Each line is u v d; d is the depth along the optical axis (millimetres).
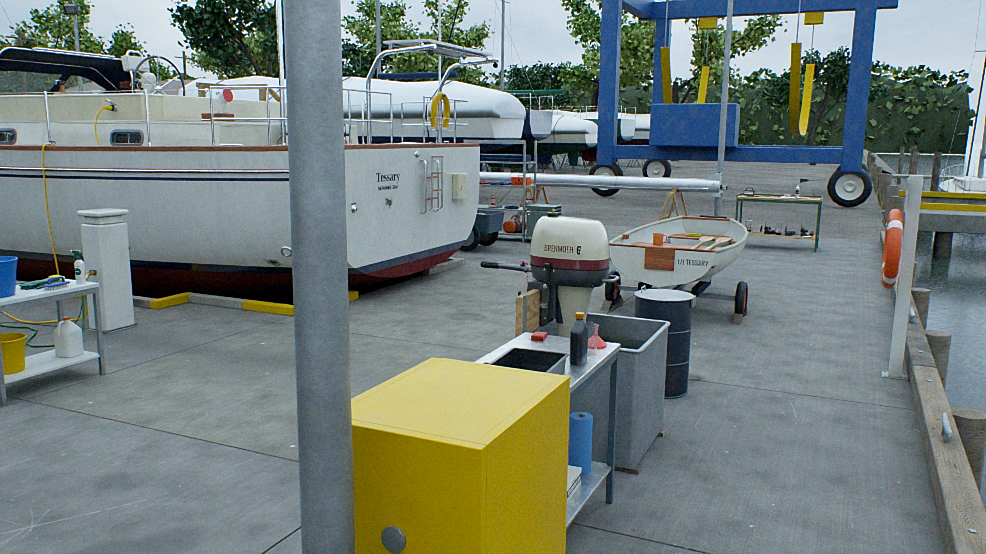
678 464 4372
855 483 4156
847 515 3802
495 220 12218
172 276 8453
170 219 8039
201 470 4226
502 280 9836
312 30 1511
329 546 1705
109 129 8850
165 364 6138
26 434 4698
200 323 7461
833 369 6203
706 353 6621
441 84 9539
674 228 9564
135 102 8700
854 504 3917
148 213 8094
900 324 5934
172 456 4404
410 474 1825
